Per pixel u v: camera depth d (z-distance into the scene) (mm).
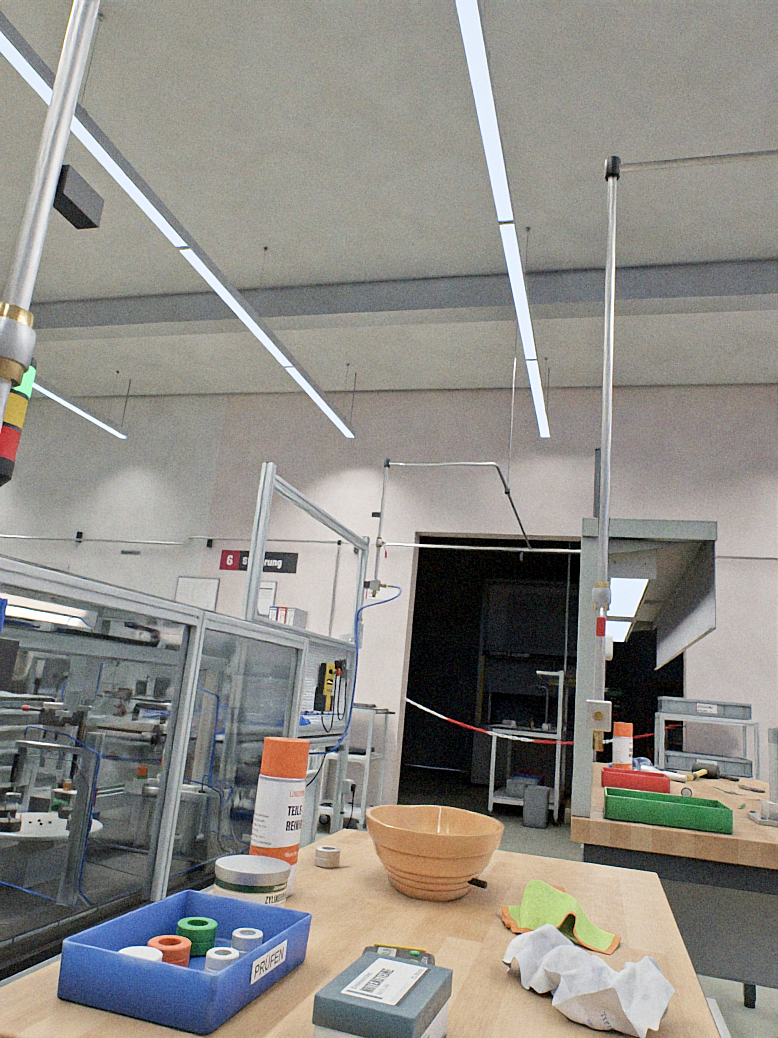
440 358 6440
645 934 961
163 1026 590
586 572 1743
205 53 3495
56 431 8110
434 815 1259
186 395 7797
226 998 604
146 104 3844
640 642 11923
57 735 1991
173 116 3910
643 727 11601
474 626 12652
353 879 1105
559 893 968
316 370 6916
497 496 6681
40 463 8056
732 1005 3052
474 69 2727
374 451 7094
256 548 2929
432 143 3937
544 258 4861
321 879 1088
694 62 3304
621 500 6397
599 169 4013
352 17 3237
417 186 4283
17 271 600
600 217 4403
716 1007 3013
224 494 7386
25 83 3777
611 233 1791
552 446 6669
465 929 913
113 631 7316
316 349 6485
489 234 4664
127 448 7817
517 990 733
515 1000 707
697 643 5962
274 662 3149
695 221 4359
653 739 11522
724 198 4144
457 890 1038
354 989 568
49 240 5169
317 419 7334
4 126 4097
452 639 12690
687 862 1538
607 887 1202
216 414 7644
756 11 3043
